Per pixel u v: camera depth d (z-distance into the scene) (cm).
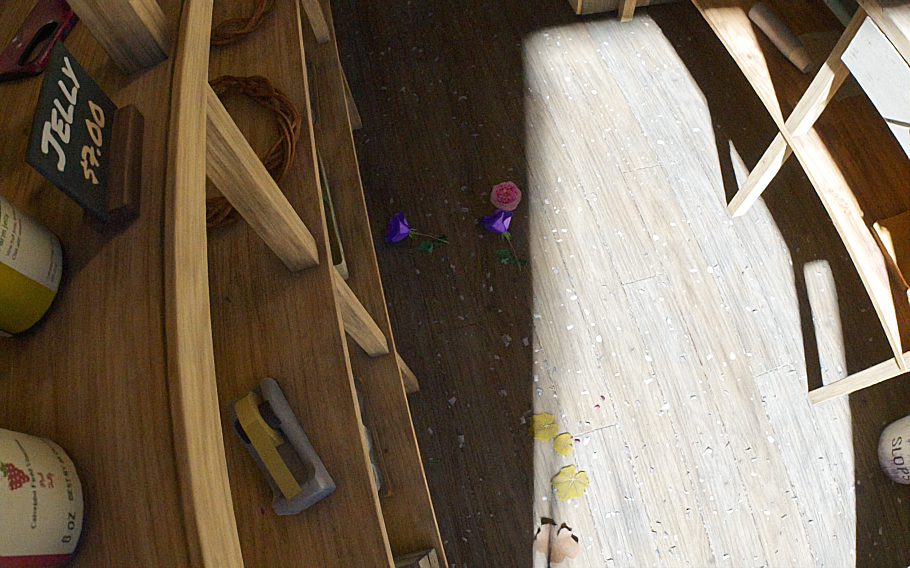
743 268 151.8
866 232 107.1
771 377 139.1
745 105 174.8
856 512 122.2
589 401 140.7
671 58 184.4
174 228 24.9
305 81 77.9
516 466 135.8
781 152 124.5
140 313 24.5
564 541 127.1
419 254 160.0
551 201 163.9
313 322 62.3
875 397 133.7
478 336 149.5
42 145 20.3
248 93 73.4
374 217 165.7
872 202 109.9
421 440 139.8
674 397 139.4
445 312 152.6
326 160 124.5
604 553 125.8
